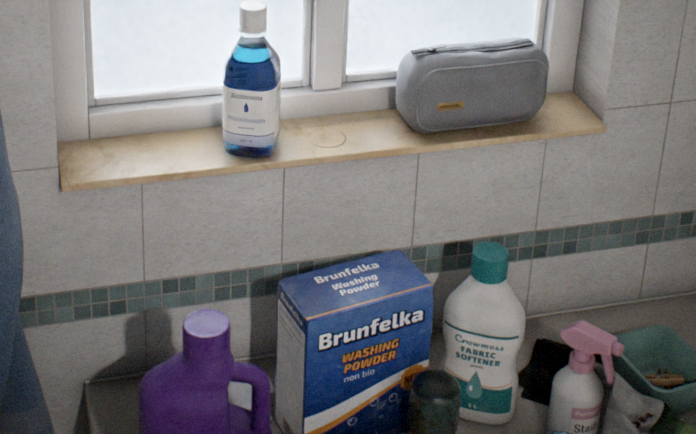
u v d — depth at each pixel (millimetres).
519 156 1846
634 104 1863
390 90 1862
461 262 1895
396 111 1866
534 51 1805
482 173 1841
